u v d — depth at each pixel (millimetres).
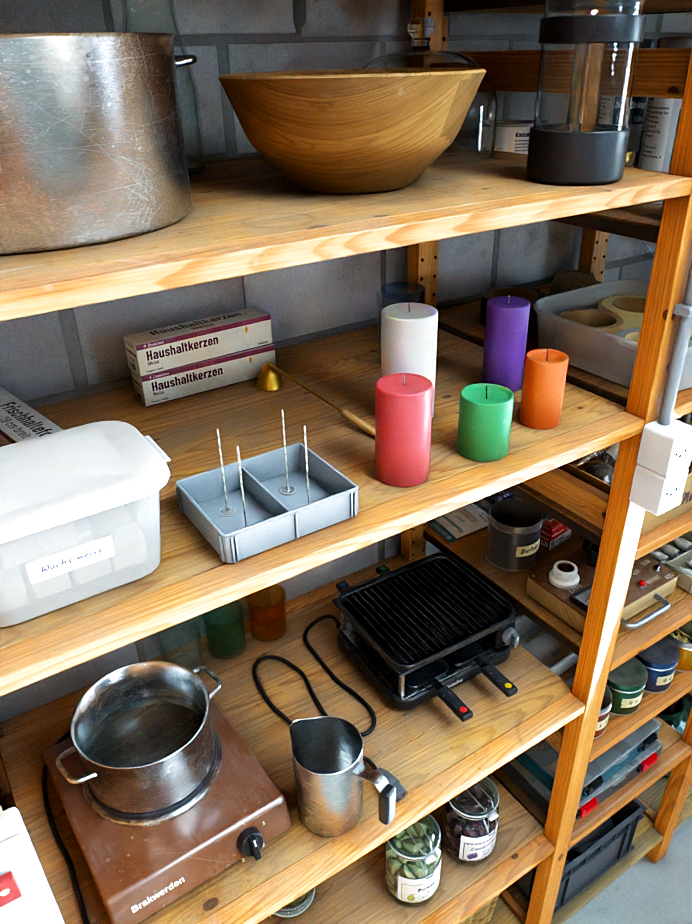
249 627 1340
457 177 794
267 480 794
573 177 724
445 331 1245
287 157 678
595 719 1208
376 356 1117
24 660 569
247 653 1282
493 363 973
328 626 1338
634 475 946
